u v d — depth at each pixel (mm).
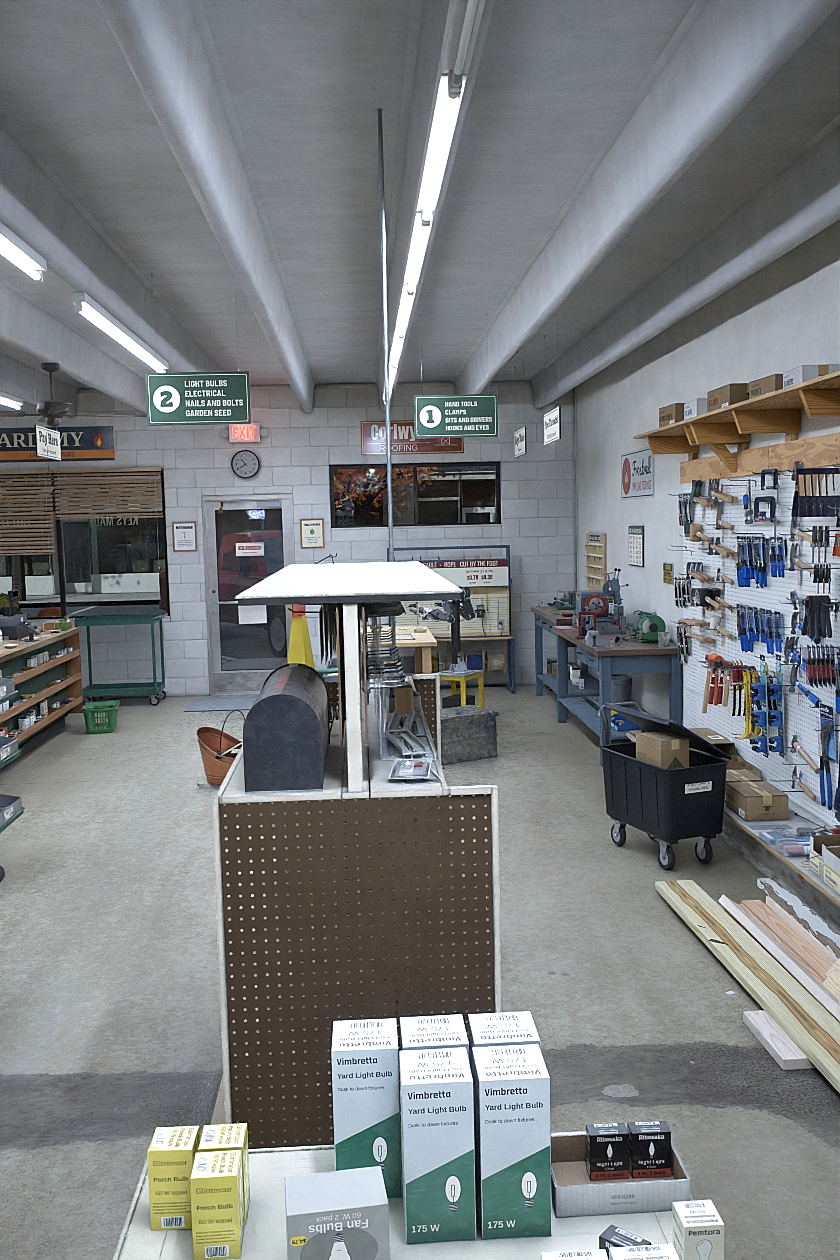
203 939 4889
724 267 5661
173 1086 3608
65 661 10237
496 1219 1487
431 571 3244
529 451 11912
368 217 5391
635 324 7474
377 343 9181
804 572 5709
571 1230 1505
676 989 4255
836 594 5331
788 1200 2932
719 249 5700
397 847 2390
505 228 5655
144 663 11889
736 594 6756
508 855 6005
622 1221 1522
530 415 11878
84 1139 3307
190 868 5911
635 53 3557
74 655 10050
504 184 4913
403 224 5113
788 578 5938
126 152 4377
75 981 4467
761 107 4057
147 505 11708
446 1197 1481
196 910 5261
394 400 11781
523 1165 1482
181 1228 1526
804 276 5722
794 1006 3913
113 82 3689
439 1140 1473
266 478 11782
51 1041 3947
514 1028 1616
